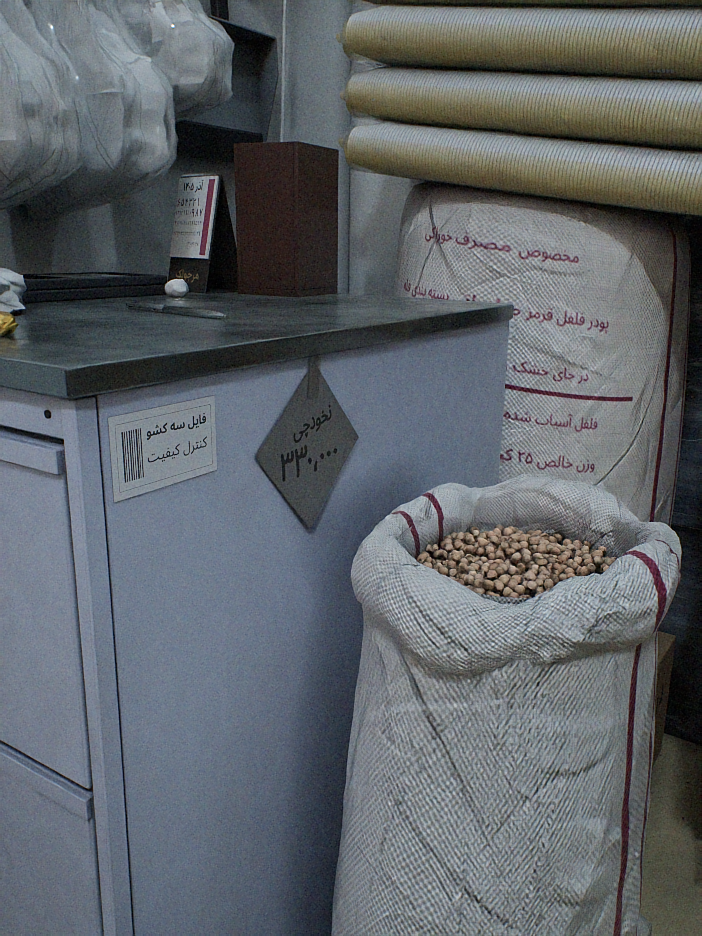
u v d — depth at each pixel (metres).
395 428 0.722
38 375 0.434
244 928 0.654
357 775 0.607
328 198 0.953
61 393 0.427
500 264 1.004
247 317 0.690
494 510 0.734
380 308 0.801
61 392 0.427
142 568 0.493
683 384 1.122
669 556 0.580
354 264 1.528
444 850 0.563
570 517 0.711
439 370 0.774
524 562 0.651
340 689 0.719
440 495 0.702
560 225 0.965
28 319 0.640
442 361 0.776
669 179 0.864
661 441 1.069
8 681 0.534
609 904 0.604
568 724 0.541
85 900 0.540
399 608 0.531
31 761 0.545
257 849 0.651
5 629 0.522
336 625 0.695
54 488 0.458
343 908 0.637
